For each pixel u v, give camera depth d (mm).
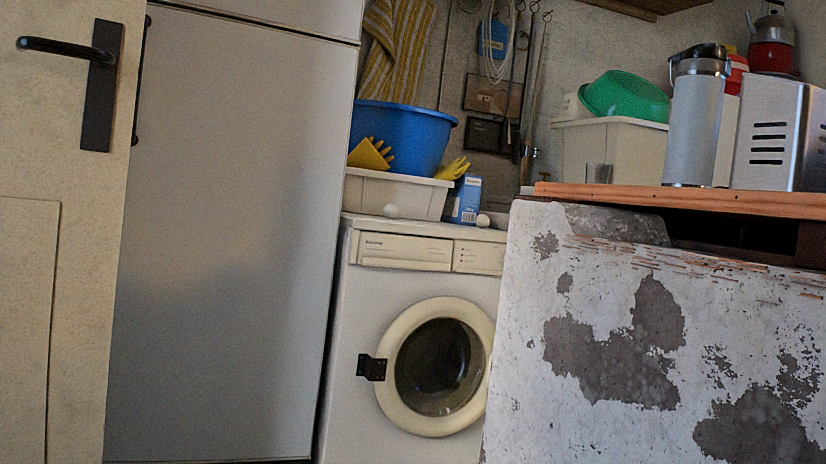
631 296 782
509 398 1019
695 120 1018
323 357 1710
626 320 787
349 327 1603
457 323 2144
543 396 934
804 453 547
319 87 1561
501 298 1072
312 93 1556
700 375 672
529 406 965
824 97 678
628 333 782
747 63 2672
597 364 828
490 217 1992
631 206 977
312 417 1627
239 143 1500
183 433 1508
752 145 721
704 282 680
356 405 1628
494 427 1054
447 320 2174
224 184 1495
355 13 1581
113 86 1044
